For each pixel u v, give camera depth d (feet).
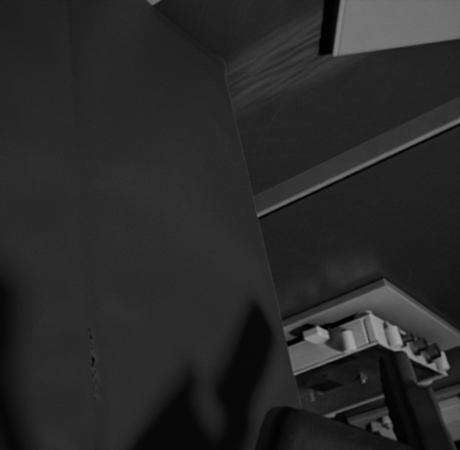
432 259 2.520
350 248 2.327
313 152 1.801
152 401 0.773
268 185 1.902
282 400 1.005
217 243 1.054
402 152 1.877
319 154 1.814
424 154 1.900
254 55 1.455
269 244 2.203
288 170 1.854
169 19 1.331
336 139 1.768
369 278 2.572
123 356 0.770
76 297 0.760
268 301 1.113
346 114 1.685
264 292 1.116
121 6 1.161
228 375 0.915
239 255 1.093
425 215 2.212
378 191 2.031
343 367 3.205
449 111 1.829
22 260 0.716
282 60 1.483
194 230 1.017
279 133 1.705
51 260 0.753
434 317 2.978
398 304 2.749
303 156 1.809
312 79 1.552
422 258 2.497
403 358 0.847
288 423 0.339
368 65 1.543
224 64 1.435
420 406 0.758
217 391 0.879
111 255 0.840
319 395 3.538
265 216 2.050
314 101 1.621
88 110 0.943
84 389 0.707
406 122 1.889
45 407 0.650
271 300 1.123
